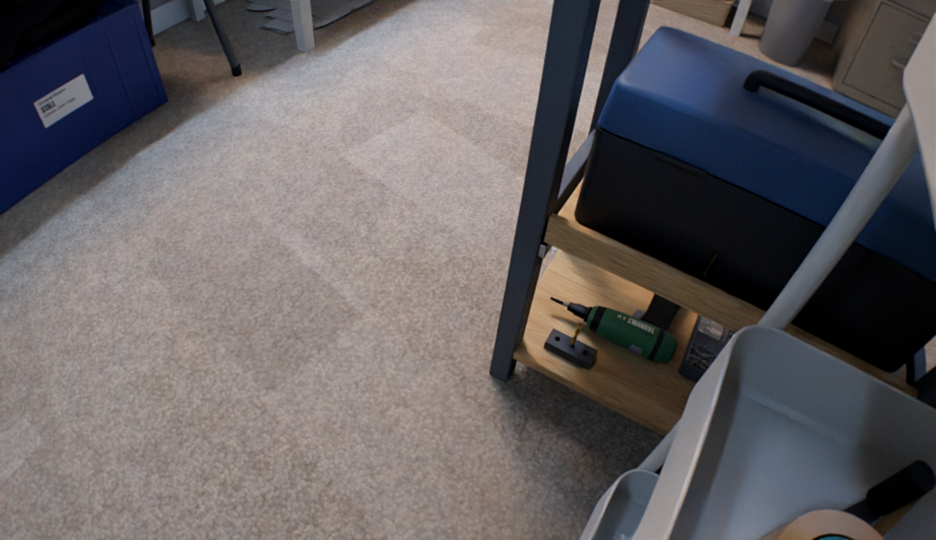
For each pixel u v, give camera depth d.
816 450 0.365
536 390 0.822
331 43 1.557
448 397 0.809
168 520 0.658
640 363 0.753
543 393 0.819
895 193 0.377
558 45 0.422
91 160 1.168
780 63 1.678
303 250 0.993
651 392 0.722
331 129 1.250
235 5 1.781
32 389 0.767
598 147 0.505
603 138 0.494
